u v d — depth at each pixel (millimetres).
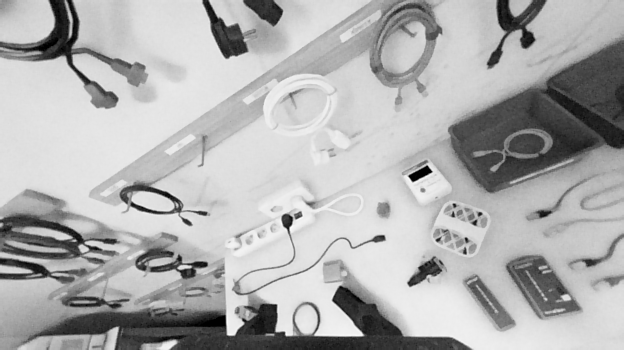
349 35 401
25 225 513
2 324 981
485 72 562
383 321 190
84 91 391
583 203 508
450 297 539
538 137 605
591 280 456
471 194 617
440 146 714
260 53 410
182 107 451
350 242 699
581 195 519
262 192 714
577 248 484
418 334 534
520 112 644
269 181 682
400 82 459
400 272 607
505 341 470
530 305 477
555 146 580
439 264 558
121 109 427
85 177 521
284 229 780
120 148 487
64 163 483
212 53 393
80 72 325
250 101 450
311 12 381
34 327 1082
